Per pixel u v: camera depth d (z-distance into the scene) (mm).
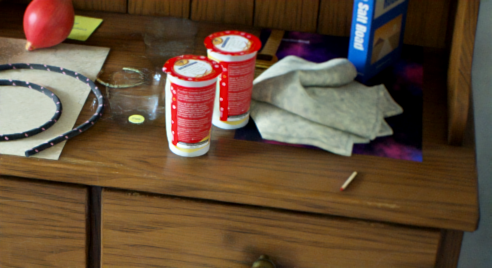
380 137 1648
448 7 1829
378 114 1657
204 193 1566
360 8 1718
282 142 1635
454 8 1769
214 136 1647
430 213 1514
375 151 1619
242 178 1564
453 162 1600
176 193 1575
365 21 1722
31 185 1650
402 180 1564
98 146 1624
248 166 1587
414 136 1651
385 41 1775
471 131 1666
